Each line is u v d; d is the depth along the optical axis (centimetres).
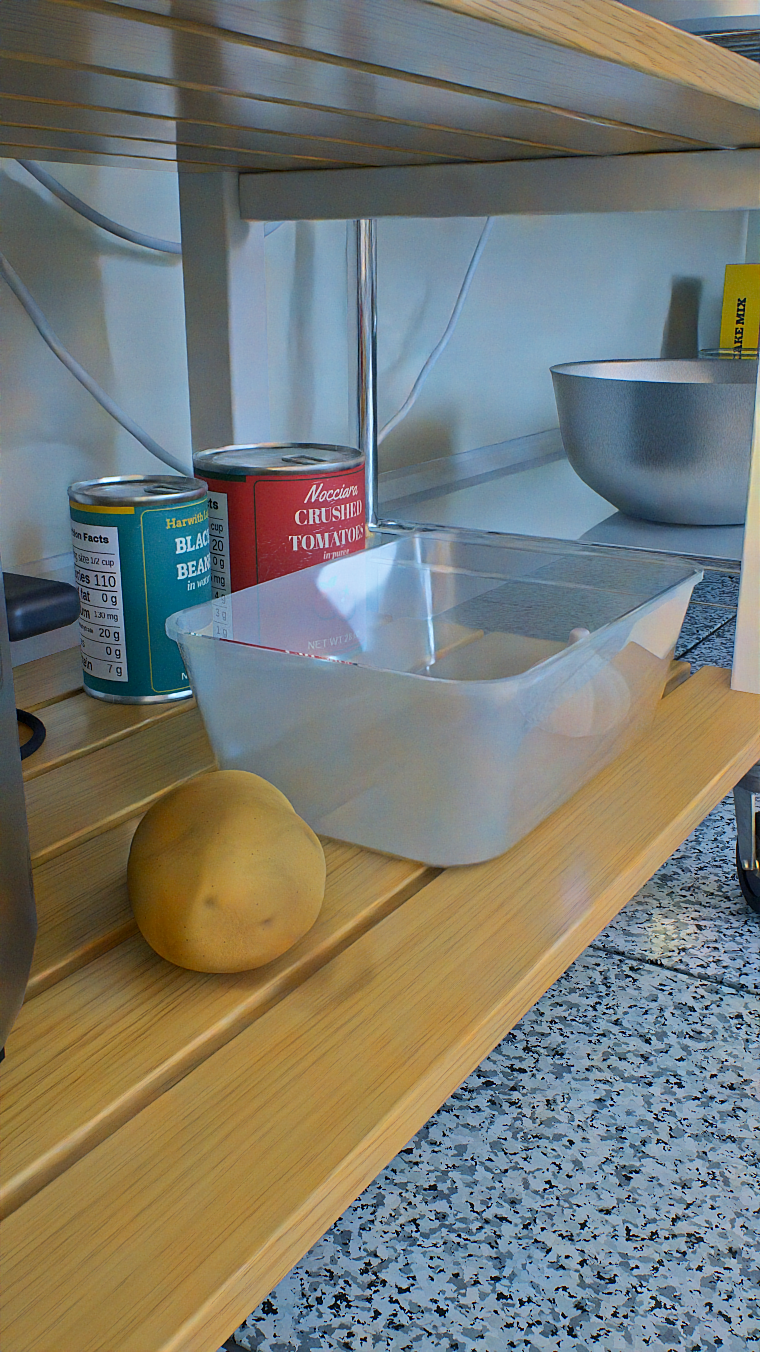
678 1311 45.1
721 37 83.9
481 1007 40.2
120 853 50.8
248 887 38.9
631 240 167.5
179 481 70.6
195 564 67.3
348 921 45.5
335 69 37.5
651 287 176.2
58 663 75.0
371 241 102.5
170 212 93.4
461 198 72.0
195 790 43.2
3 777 34.0
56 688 70.6
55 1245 30.5
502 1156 52.9
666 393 98.9
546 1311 45.1
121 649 66.9
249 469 70.0
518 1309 45.2
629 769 59.0
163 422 96.5
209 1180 32.6
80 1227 31.0
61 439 87.9
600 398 102.8
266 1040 38.5
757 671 68.9
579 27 34.0
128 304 91.3
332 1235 48.6
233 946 38.8
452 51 34.4
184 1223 31.2
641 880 50.8
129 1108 36.2
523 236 141.3
